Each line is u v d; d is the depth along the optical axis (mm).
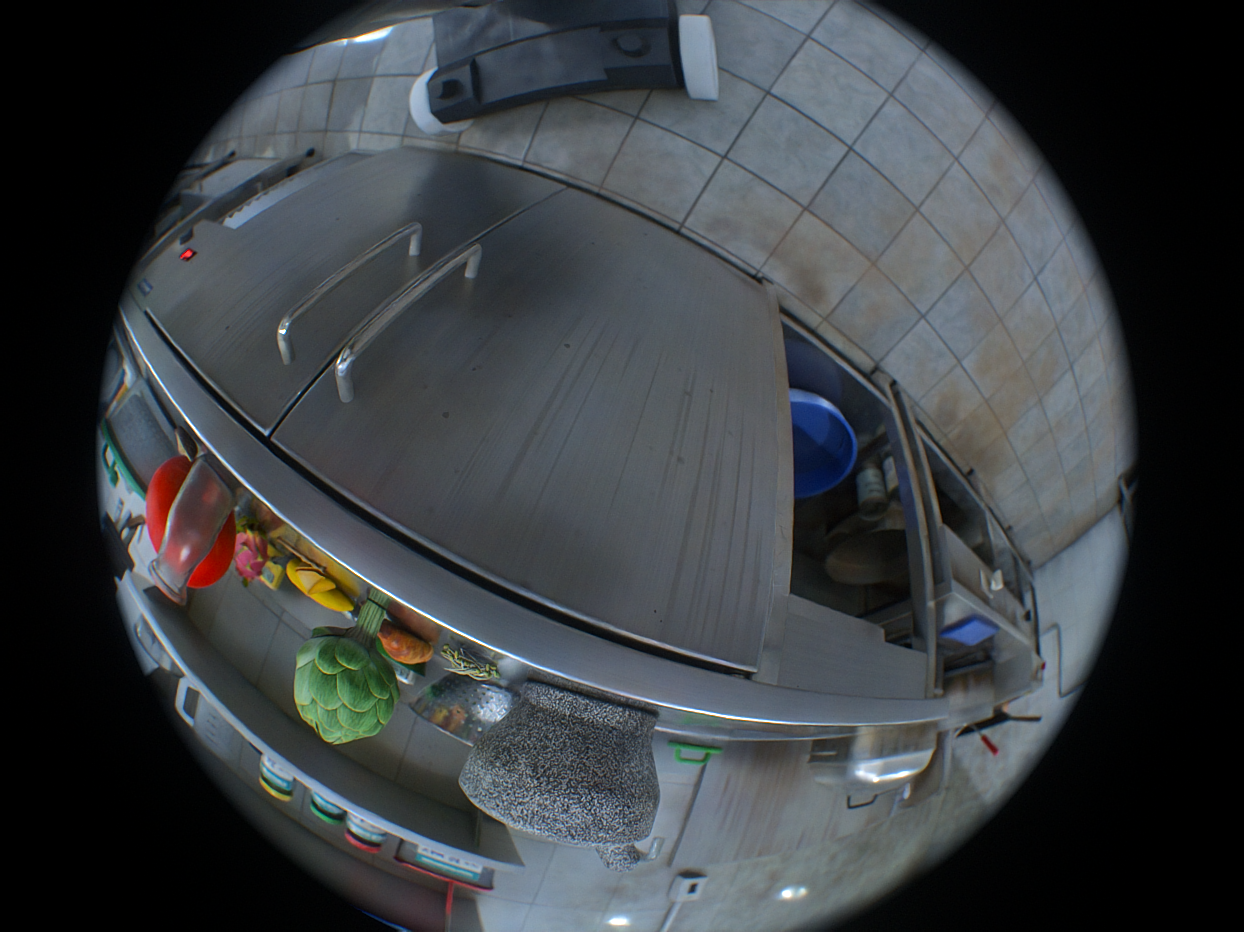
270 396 218
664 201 723
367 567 197
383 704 225
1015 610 626
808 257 717
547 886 445
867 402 748
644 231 600
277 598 589
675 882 513
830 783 523
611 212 601
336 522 200
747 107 494
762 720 237
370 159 473
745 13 297
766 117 500
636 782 222
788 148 540
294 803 311
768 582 317
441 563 241
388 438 252
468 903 320
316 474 214
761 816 699
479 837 386
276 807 262
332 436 232
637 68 362
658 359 412
